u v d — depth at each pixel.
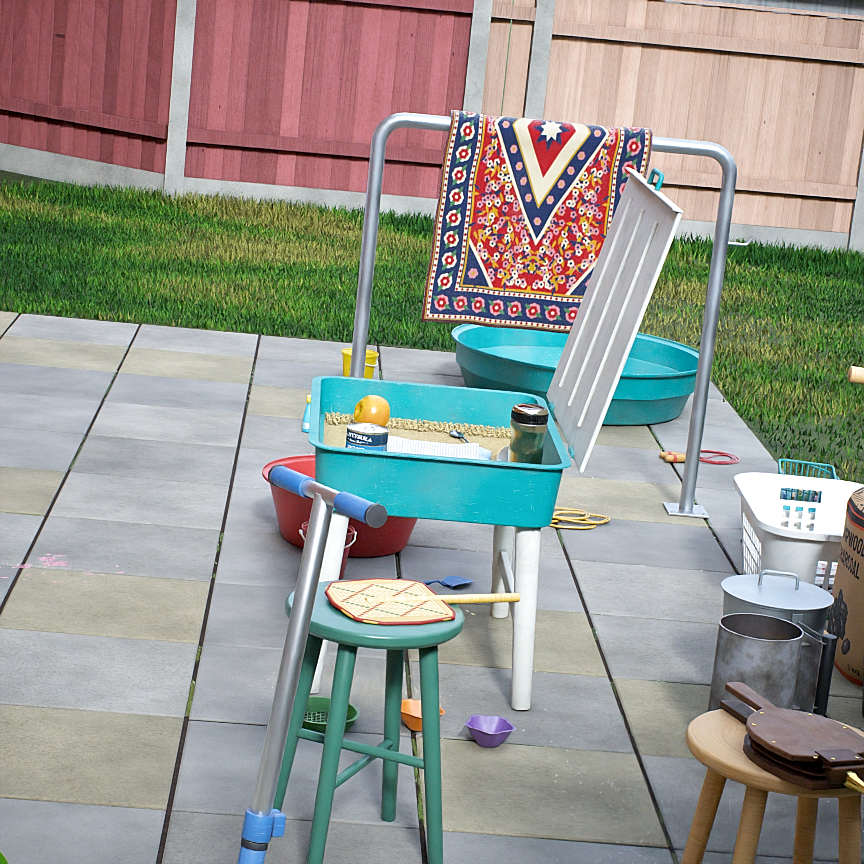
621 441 7.206
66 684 4.485
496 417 5.139
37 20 12.146
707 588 5.629
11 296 8.574
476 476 4.461
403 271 10.227
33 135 12.289
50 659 4.621
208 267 9.799
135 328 8.269
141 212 11.227
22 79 12.269
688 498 6.350
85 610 4.960
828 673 4.517
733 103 12.016
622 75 11.903
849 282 11.419
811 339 9.528
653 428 7.452
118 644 4.755
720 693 4.427
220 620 4.985
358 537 5.547
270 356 7.997
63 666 4.587
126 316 8.427
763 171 12.127
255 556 5.506
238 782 4.076
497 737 4.350
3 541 5.421
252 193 11.798
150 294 8.989
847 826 3.231
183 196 11.655
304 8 11.609
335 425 5.014
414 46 11.719
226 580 5.288
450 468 4.454
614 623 5.262
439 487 4.466
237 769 4.137
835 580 5.126
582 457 4.462
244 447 6.617
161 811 3.910
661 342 8.025
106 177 11.998
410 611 3.697
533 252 6.156
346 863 3.771
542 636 5.105
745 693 3.351
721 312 9.958
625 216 4.898
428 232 11.540
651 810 4.140
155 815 3.890
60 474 6.090
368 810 4.005
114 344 7.929
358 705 4.536
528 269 6.168
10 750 4.116
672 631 5.245
